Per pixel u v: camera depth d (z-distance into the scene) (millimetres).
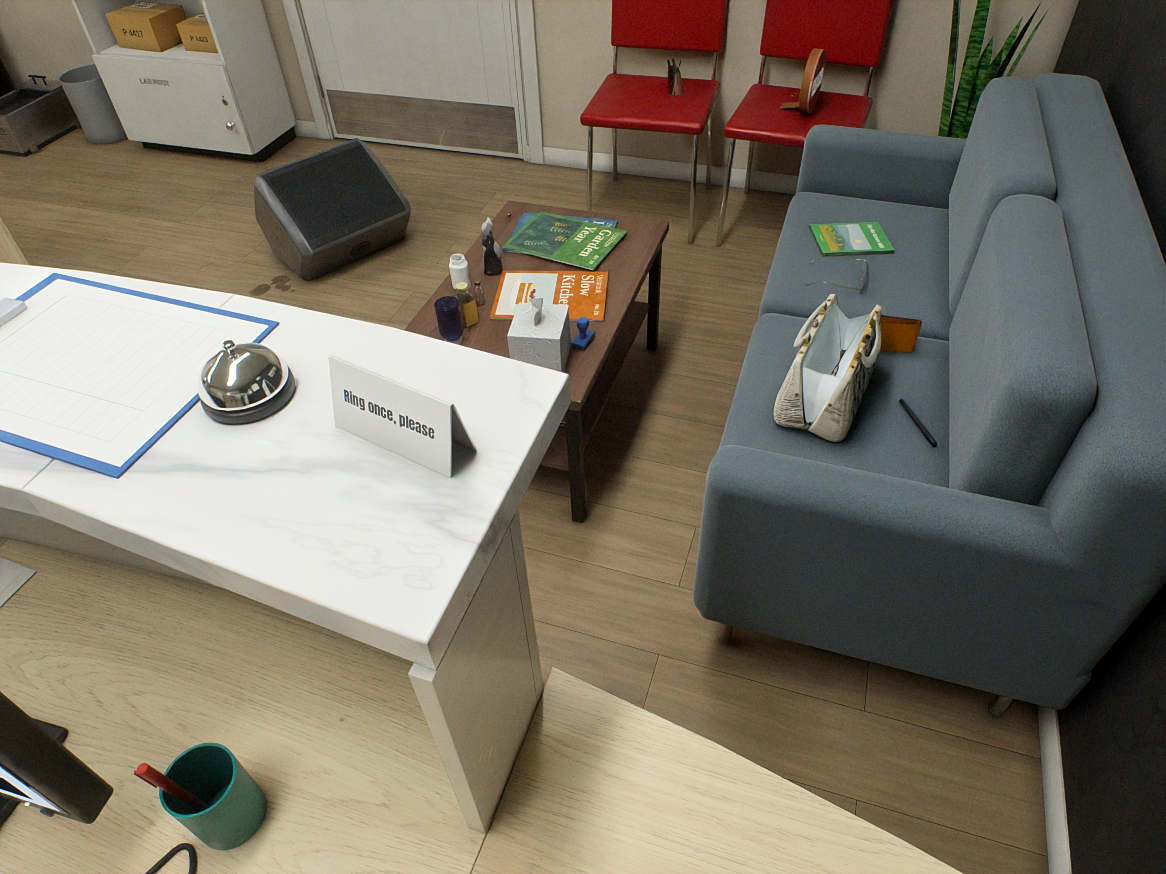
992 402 1229
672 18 2814
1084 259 1381
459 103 3417
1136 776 1180
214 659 935
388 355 763
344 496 633
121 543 644
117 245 3118
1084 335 1203
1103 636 1259
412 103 3492
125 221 3258
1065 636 1288
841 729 1596
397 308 2724
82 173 3610
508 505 641
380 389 639
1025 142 1659
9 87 4025
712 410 2292
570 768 827
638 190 3269
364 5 3249
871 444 1562
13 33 3945
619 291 1977
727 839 770
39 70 4059
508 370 740
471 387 724
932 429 1586
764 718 1620
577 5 2969
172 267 2979
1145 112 1707
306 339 787
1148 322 1235
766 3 2710
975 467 1283
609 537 1973
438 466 644
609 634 1775
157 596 1004
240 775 751
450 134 3538
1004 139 1688
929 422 1601
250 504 631
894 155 2192
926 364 1731
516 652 754
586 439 1975
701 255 2892
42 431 698
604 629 1785
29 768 646
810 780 1525
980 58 2514
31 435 695
